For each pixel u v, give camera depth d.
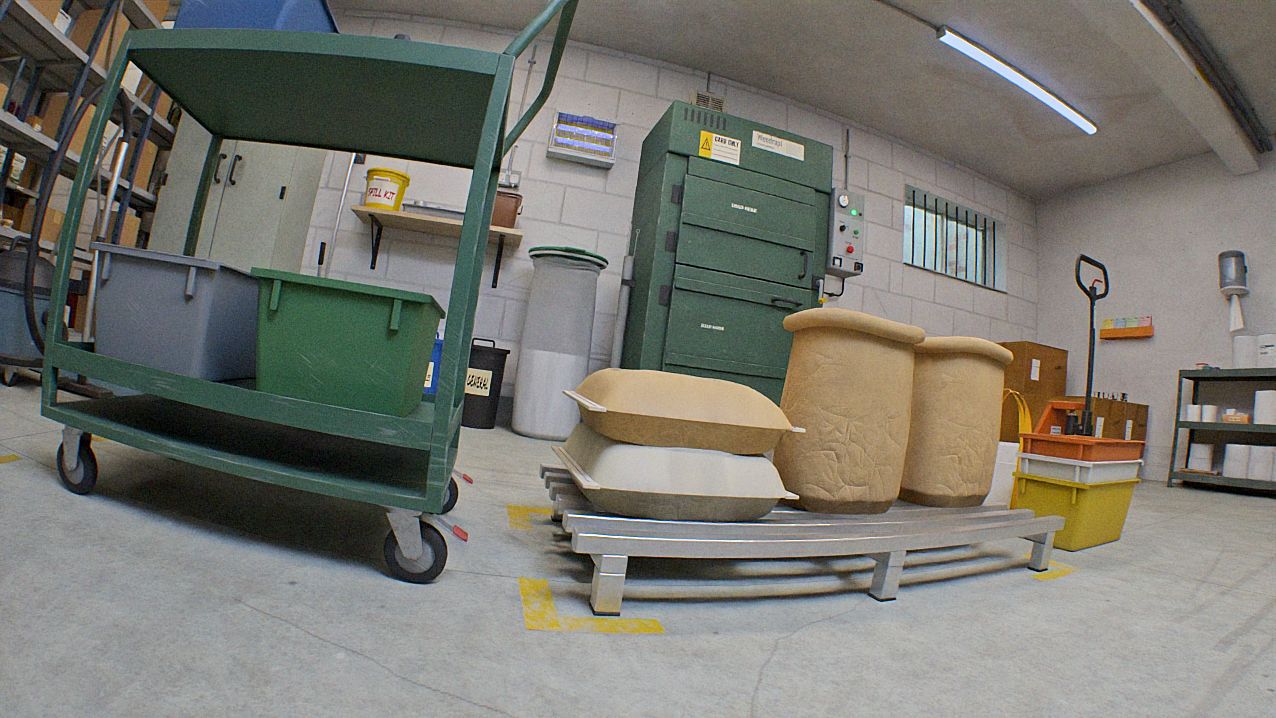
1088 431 2.257
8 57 1.668
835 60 2.993
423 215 2.647
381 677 0.495
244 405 0.695
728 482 0.941
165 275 0.720
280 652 0.477
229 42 0.704
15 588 0.316
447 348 0.774
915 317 3.707
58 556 0.432
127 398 0.857
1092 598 0.805
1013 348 3.477
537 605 0.786
